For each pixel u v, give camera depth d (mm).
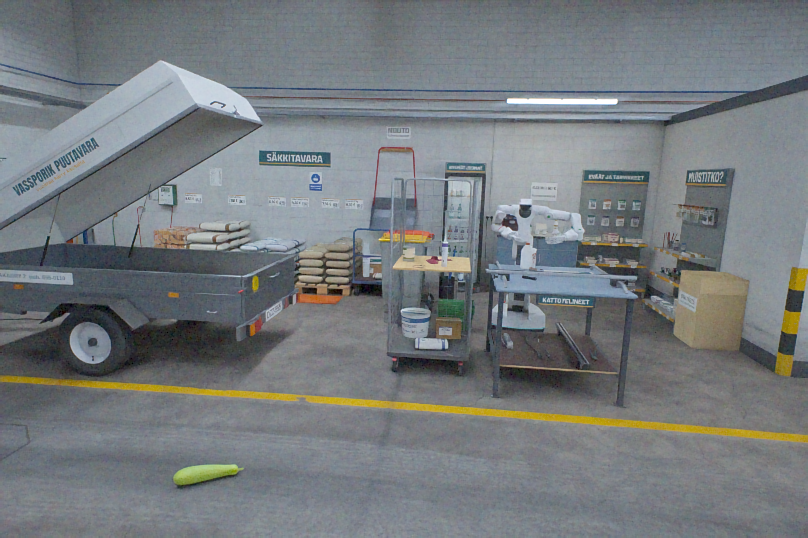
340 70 8180
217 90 4676
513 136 8069
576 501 2854
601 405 4080
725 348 5539
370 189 8455
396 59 8060
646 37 7632
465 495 2871
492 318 5406
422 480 2998
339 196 8531
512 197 8231
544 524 2656
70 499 2762
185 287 4356
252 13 8177
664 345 5648
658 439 3575
